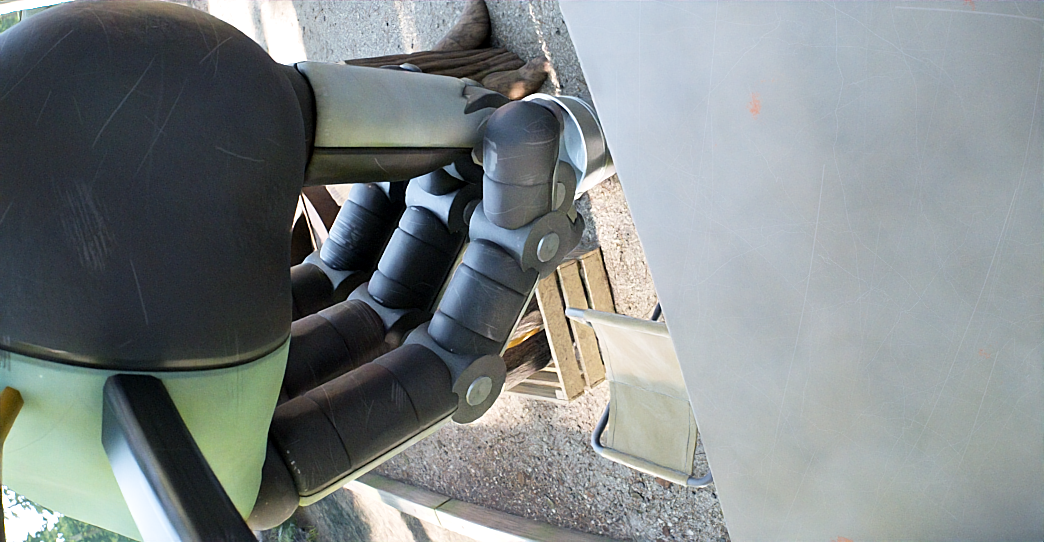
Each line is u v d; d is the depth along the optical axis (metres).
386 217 0.152
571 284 1.498
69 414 0.053
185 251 0.064
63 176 0.056
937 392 0.189
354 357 0.126
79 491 0.063
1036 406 0.163
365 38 2.127
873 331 0.203
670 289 0.263
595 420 1.789
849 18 0.181
